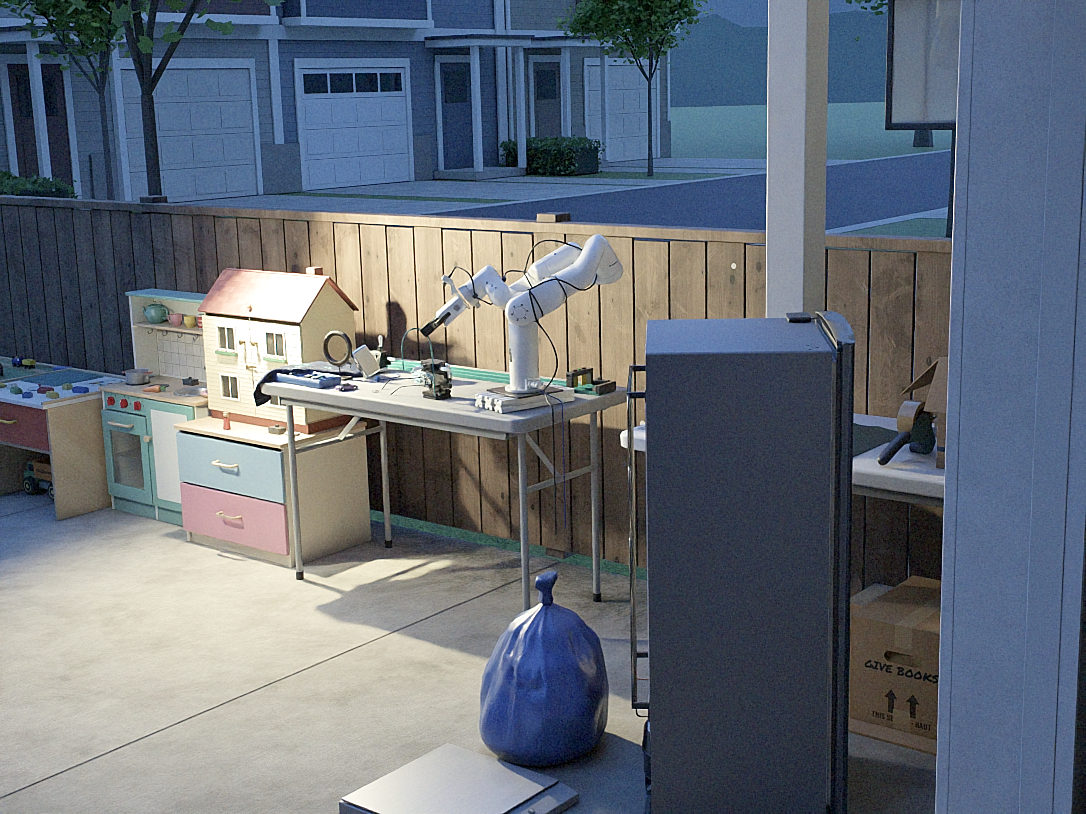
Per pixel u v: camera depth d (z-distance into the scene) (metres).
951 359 2.407
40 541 6.030
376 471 6.146
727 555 3.399
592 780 3.836
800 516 3.367
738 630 3.435
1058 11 2.195
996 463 2.392
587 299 5.306
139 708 4.364
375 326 5.996
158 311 6.383
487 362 5.656
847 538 3.371
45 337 7.460
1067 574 2.342
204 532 5.874
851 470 3.343
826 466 3.338
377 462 6.133
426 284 5.780
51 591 5.417
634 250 5.141
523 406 4.730
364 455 5.845
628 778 3.842
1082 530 2.314
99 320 7.152
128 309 6.995
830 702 3.479
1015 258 2.312
